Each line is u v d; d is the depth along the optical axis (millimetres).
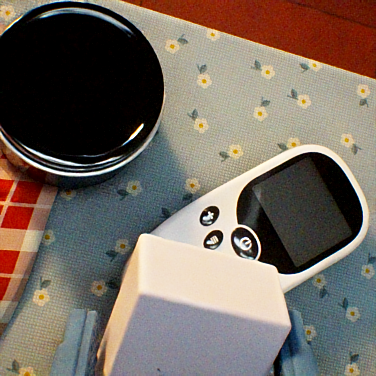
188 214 355
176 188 379
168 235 351
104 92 332
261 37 1356
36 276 356
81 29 336
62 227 363
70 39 334
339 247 368
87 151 324
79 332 274
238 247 355
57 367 257
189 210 355
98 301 360
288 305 380
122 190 373
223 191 360
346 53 1388
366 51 1397
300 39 1372
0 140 341
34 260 354
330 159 376
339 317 385
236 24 1350
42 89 326
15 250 353
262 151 392
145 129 332
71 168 323
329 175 374
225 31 1343
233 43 400
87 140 325
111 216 369
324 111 404
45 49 330
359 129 407
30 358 349
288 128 398
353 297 389
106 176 353
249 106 395
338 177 375
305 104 403
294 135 398
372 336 387
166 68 389
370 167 404
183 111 387
